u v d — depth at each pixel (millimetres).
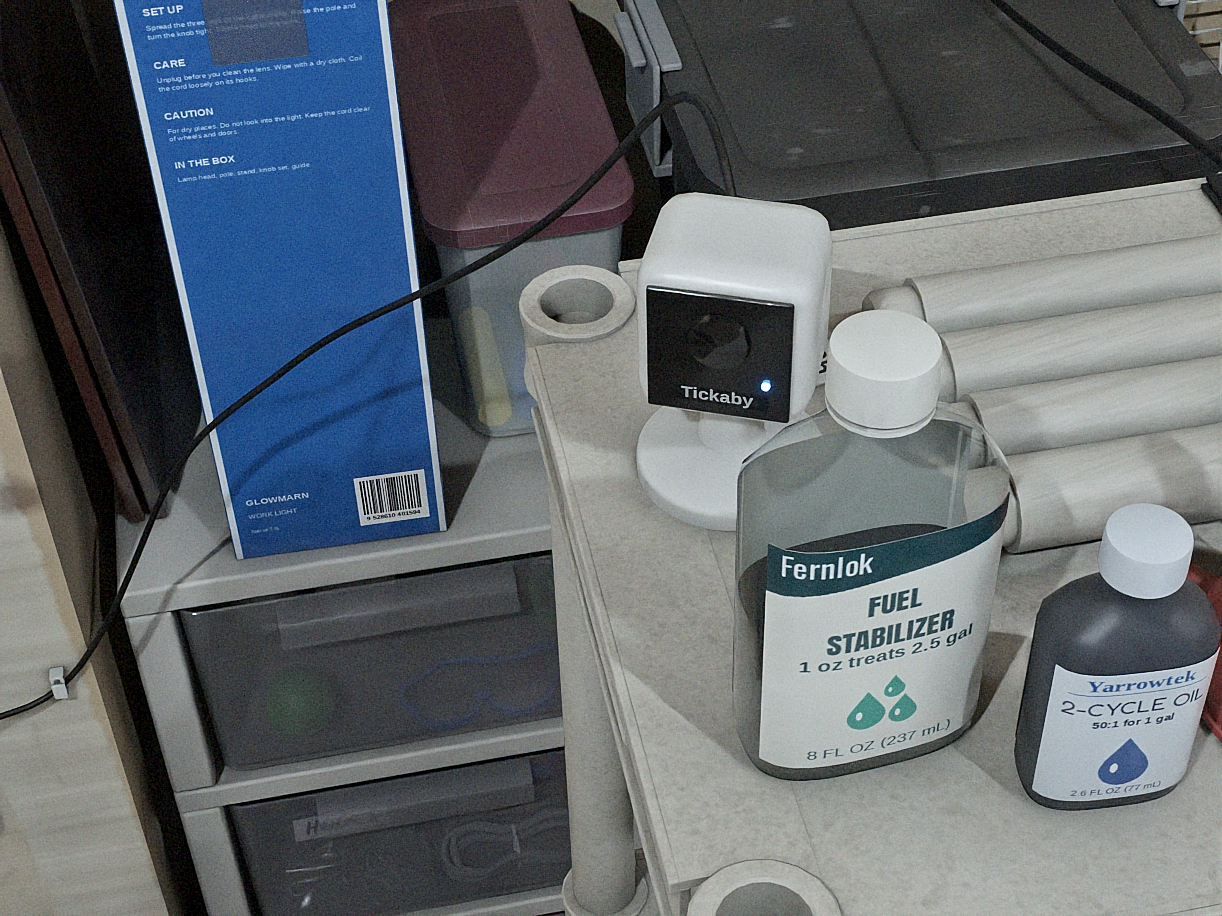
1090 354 721
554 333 775
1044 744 589
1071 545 691
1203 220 823
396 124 1051
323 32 1007
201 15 989
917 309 742
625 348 772
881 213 1159
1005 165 1156
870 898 590
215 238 1080
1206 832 604
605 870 1024
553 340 777
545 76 1291
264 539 1236
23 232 1109
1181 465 675
